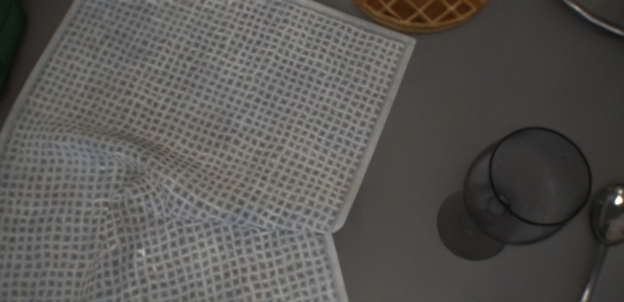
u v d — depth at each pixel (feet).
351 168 1.783
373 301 1.674
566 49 1.919
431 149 1.813
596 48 1.920
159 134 1.815
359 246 1.721
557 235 1.733
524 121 1.842
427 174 1.788
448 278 1.694
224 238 1.718
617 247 1.723
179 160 1.757
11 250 1.706
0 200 1.751
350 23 1.935
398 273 1.698
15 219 1.733
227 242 1.715
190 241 1.715
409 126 1.836
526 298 1.678
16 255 1.701
